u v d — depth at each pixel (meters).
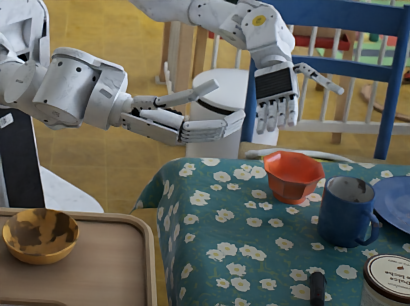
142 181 2.657
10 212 1.256
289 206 1.304
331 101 3.309
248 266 1.151
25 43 1.649
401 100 3.346
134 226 1.248
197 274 1.126
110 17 4.176
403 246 1.212
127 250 1.190
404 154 2.905
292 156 1.353
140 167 2.742
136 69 3.542
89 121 1.044
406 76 3.501
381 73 1.980
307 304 1.078
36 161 1.715
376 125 2.895
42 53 1.662
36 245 1.179
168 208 1.350
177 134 1.014
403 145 2.970
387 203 1.304
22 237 1.188
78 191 1.953
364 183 1.219
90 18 4.149
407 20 1.929
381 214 1.264
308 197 1.331
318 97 3.341
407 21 1.930
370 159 2.014
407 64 3.713
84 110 1.054
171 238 1.294
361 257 1.182
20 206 1.688
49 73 1.062
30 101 1.101
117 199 2.548
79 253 1.178
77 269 1.143
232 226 1.243
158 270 2.218
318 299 1.061
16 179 1.676
